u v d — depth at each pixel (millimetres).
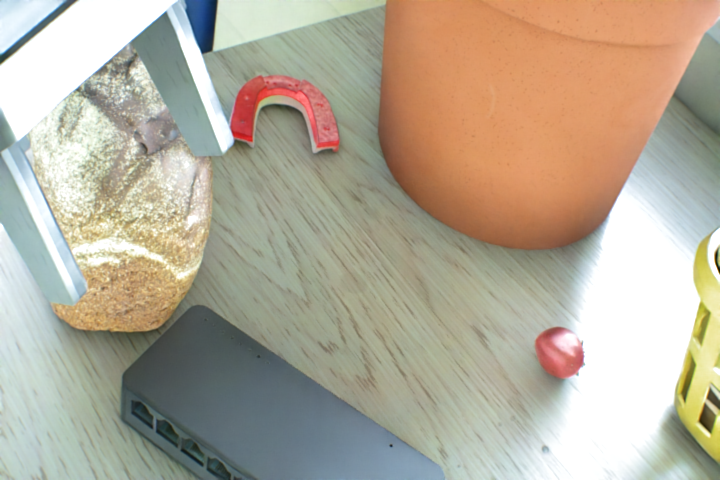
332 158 662
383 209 641
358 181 653
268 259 597
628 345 605
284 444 488
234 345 520
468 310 600
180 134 509
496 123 582
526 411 560
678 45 561
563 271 635
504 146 590
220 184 629
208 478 492
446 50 574
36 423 499
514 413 558
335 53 734
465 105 585
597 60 547
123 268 505
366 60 735
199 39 834
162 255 505
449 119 597
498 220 624
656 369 597
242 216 615
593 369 588
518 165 596
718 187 719
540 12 529
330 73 718
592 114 572
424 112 608
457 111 590
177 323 522
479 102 579
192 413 490
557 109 568
